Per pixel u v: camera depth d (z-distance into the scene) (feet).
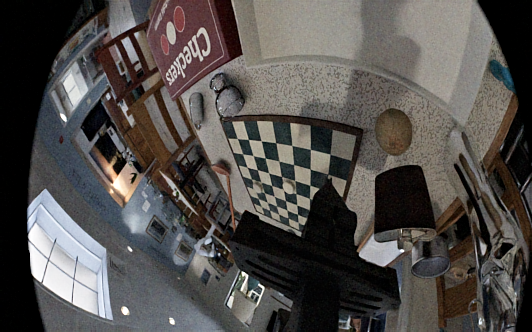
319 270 0.231
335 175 0.805
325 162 0.782
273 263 0.287
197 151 7.000
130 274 5.705
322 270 0.228
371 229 0.789
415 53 0.200
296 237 0.309
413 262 0.488
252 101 0.747
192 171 6.562
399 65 0.270
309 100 0.594
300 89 0.576
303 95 0.590
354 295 0.258
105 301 2.560
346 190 0.832
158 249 12.230
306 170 0.908
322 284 0.263
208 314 12.658
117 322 2.430
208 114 0.997
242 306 4.420
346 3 0.231
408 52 0.217
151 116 7.254
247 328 13.143
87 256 2.653
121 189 7.986
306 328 0.219
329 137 0.659
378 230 0.499
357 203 0.871
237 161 1.250
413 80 0.264
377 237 0.515
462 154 0.186
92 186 4.033
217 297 15.103
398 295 0.236
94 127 3.302
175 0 0.252
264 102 0.718
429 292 1.844
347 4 0.232
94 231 3.599
